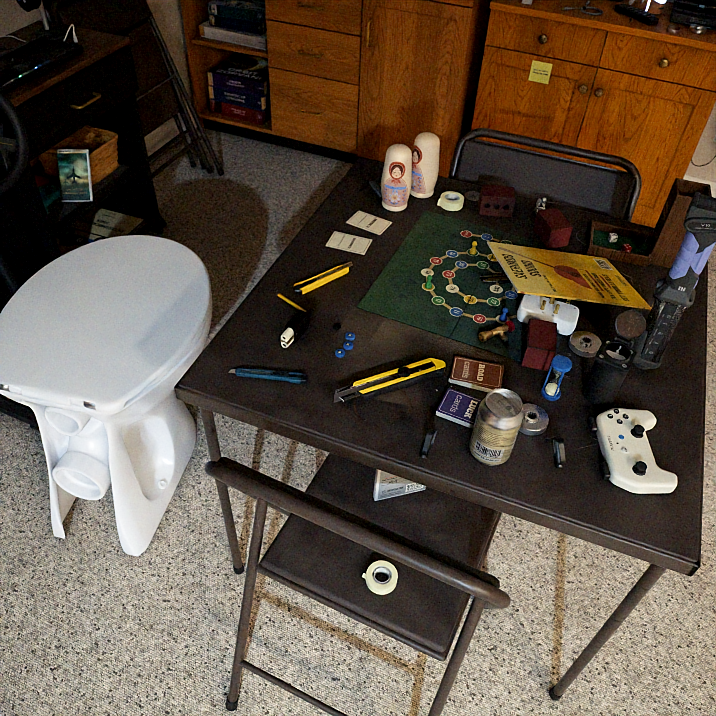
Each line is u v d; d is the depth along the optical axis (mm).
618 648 1527
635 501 981
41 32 2057
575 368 1172
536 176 1620
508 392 967
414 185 1522
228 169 2976
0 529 1685
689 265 992
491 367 1148
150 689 1429
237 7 2805
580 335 1212
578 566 1672
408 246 1405
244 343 1187
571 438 1061
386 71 2629
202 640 1510
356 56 2639
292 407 1087
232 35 2874
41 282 1553
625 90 2361
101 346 1413
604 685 1467
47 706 1394
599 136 2513
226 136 3194
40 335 1430
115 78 2071
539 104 2519
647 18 2220
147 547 1668
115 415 1380
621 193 1572
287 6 2610
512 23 2360
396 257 1377
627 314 1059
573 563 1678
